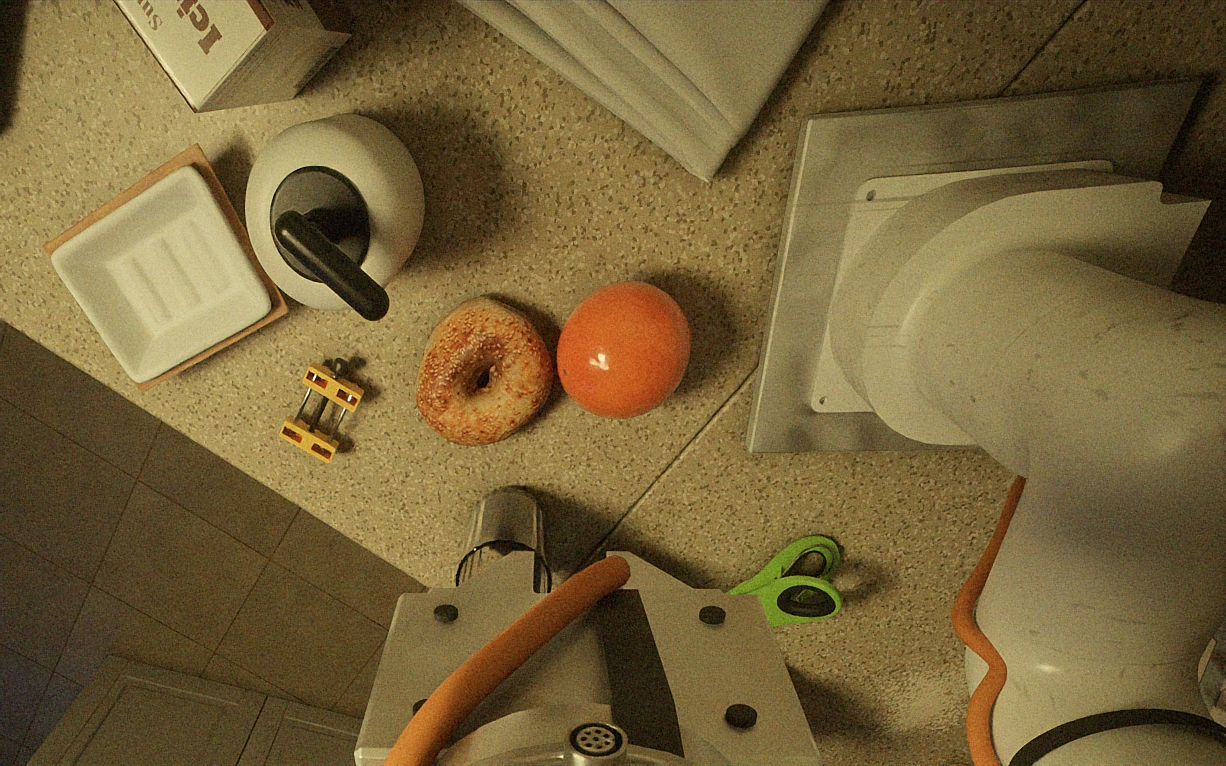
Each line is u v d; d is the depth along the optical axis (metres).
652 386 0.491
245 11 0.331
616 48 0.429
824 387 0.531
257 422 0.605
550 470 0.607
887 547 0.620
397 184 0.422
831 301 0.502
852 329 0.467
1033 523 0.329
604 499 0.617
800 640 0.677
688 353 0.495
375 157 0.411
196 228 0.507
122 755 1.694
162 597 1.804
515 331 0.519
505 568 0.248
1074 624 0.325
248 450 0.619
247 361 0.578
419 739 0.158
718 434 0.579
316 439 0.585
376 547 0.660
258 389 0.589
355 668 1.877
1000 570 0.351
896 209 0.469
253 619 1.819
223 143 0.498
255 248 0.439
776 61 0.432
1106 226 0.409
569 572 0.658
